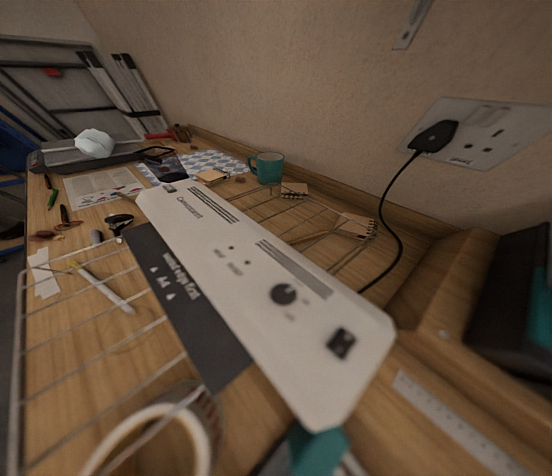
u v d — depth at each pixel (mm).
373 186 358
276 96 373
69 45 803
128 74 789
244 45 345
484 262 204
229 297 150
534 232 192
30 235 282
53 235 298
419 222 316
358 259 282
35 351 180
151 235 249
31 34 759
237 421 148
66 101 908
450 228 285
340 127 322
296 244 303
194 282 196
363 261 279
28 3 707
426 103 224
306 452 114
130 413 150
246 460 134
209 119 642
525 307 127
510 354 110
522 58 161
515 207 232
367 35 219
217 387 132
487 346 122
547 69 156
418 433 146
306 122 365
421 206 317
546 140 181
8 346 780
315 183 439
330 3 223
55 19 765
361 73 248
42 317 204
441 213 302
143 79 819
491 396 131
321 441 117
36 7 722
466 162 230
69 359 176
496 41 164
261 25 298
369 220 328
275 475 122
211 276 165
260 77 369
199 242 193
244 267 171
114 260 267
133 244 235
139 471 129
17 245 1080
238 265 172
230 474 129
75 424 144
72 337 190
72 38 824
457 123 208
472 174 239
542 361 101
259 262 176
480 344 126
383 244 309
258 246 192
